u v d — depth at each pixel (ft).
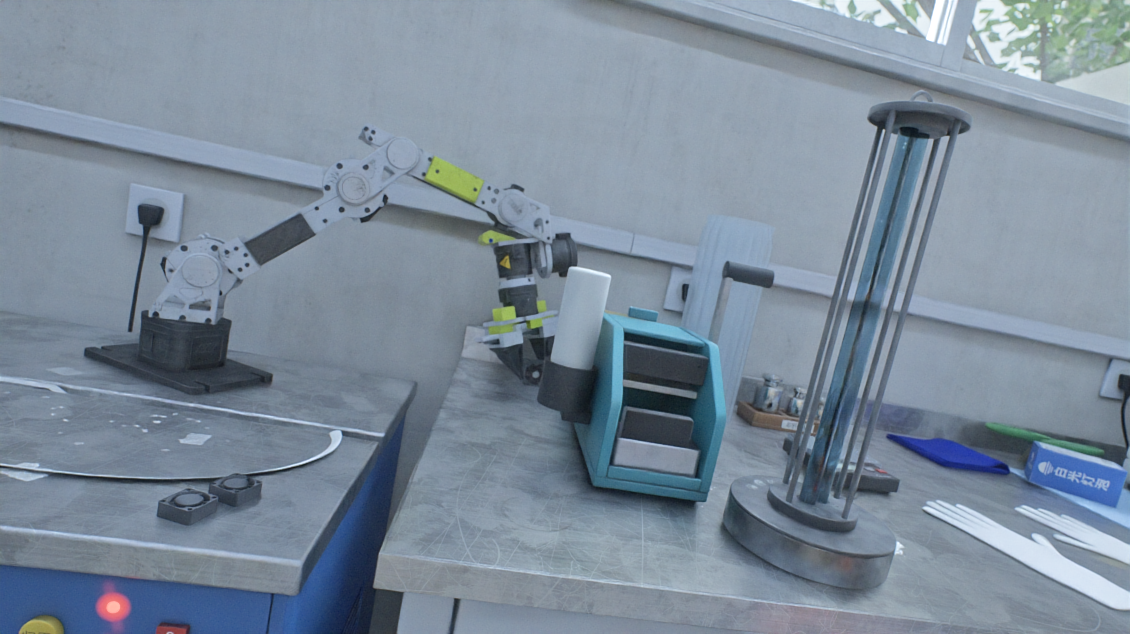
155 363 2.608
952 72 3.931
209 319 2.647
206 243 2.608
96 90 3.212
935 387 4.074
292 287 3.478
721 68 3.592
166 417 2.200
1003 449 4.156
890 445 3.634
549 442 2.416
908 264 3.920
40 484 1.618
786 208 3.765
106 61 3.198
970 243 3.952
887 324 1.905
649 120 3.586
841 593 1.662
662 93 3.572
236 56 3.268
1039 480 3.350
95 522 1.502
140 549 1.459
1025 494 3.142
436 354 3.634
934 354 4.037
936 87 3.714
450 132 3.460
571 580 1.465
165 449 1.955
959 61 3.939
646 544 1.717
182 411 2.283
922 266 3.934
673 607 1.510
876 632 1.594
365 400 2.859
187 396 2.441
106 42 3.185
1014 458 4.021
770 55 3.616
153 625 1.522
